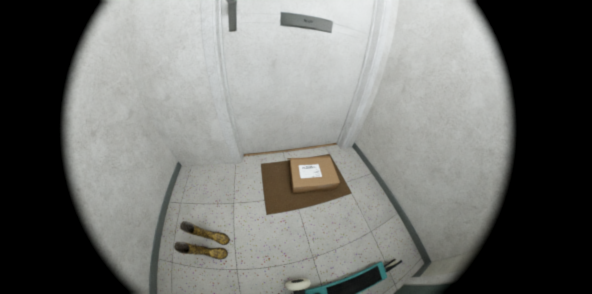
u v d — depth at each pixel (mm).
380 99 778
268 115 827
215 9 337
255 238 519
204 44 411
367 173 897
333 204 703
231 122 733
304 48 604
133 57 296
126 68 290
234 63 576
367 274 301
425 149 464
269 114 824
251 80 658
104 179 165
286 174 872
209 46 424
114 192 199
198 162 845
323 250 477
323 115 930
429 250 267
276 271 385
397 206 605
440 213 301
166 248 331
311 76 719
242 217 607
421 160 486
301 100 810
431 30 282
